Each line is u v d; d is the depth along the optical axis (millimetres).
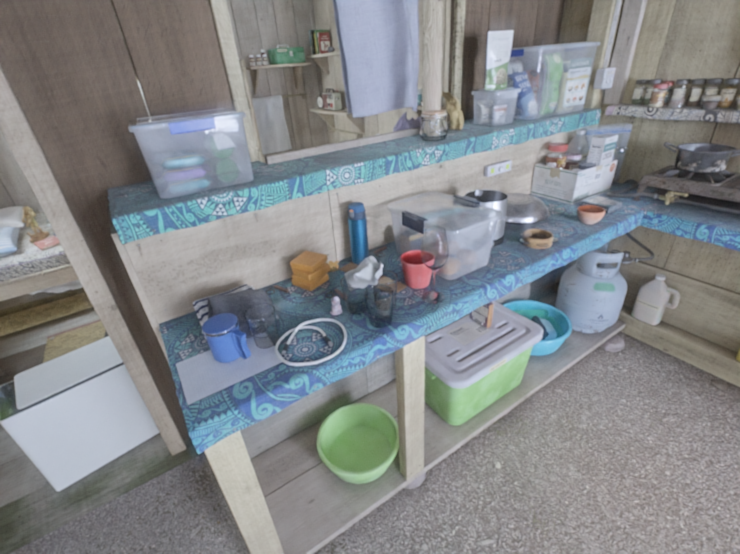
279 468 1532
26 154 1055
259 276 1278
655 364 1976
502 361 1536
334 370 959
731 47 1536
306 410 1657
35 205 3375
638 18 1726
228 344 942
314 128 4508
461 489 1482
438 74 1494
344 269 1361
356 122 3851
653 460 1528
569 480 1482
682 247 1905
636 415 1717
